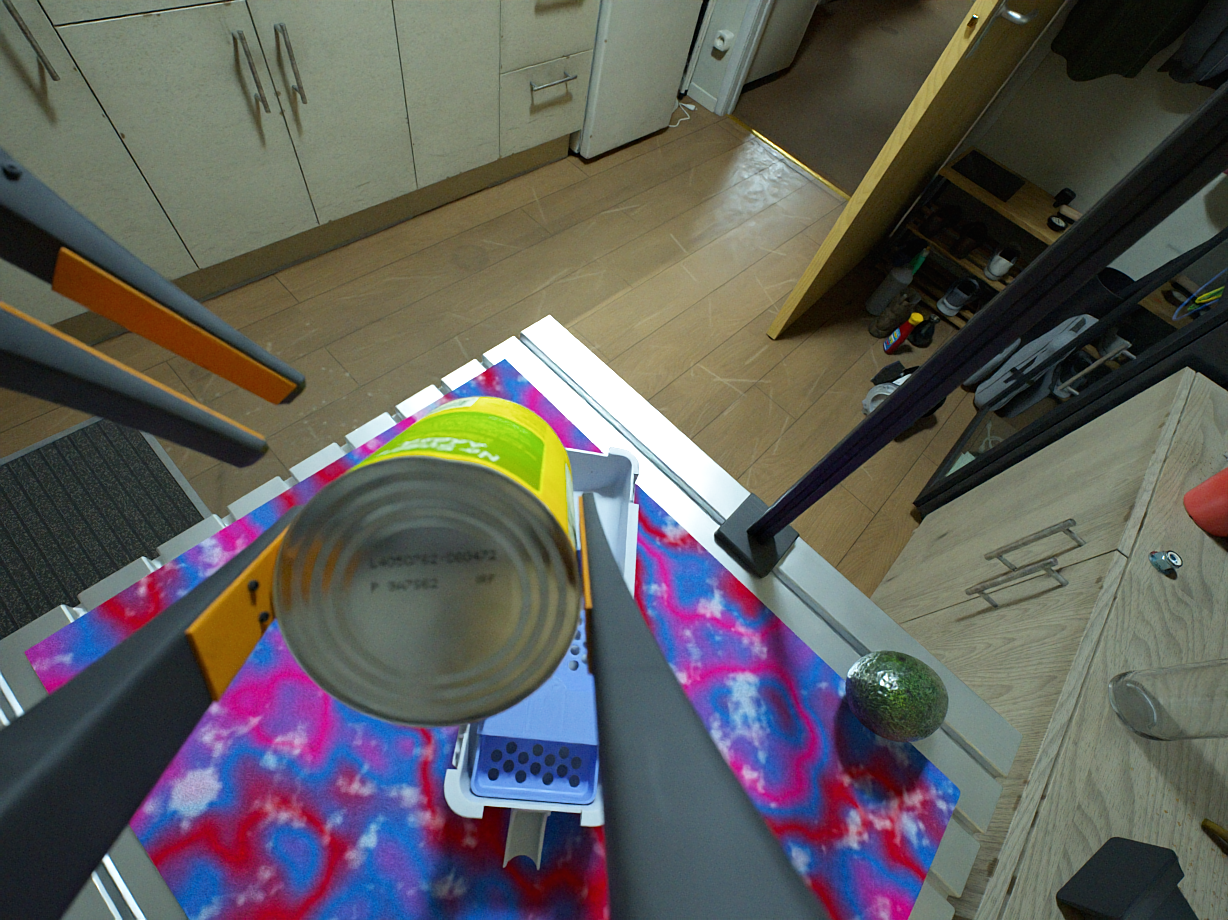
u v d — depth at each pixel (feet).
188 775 1.130
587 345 5.915
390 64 4.785
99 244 0.401
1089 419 3.909
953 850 1.344
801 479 1.346
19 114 3.379
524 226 6.686
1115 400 3.732
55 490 4.146
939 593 3.635
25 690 1.156
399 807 1.170
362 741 1.216
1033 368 5.740
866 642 1.576
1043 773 1.884
